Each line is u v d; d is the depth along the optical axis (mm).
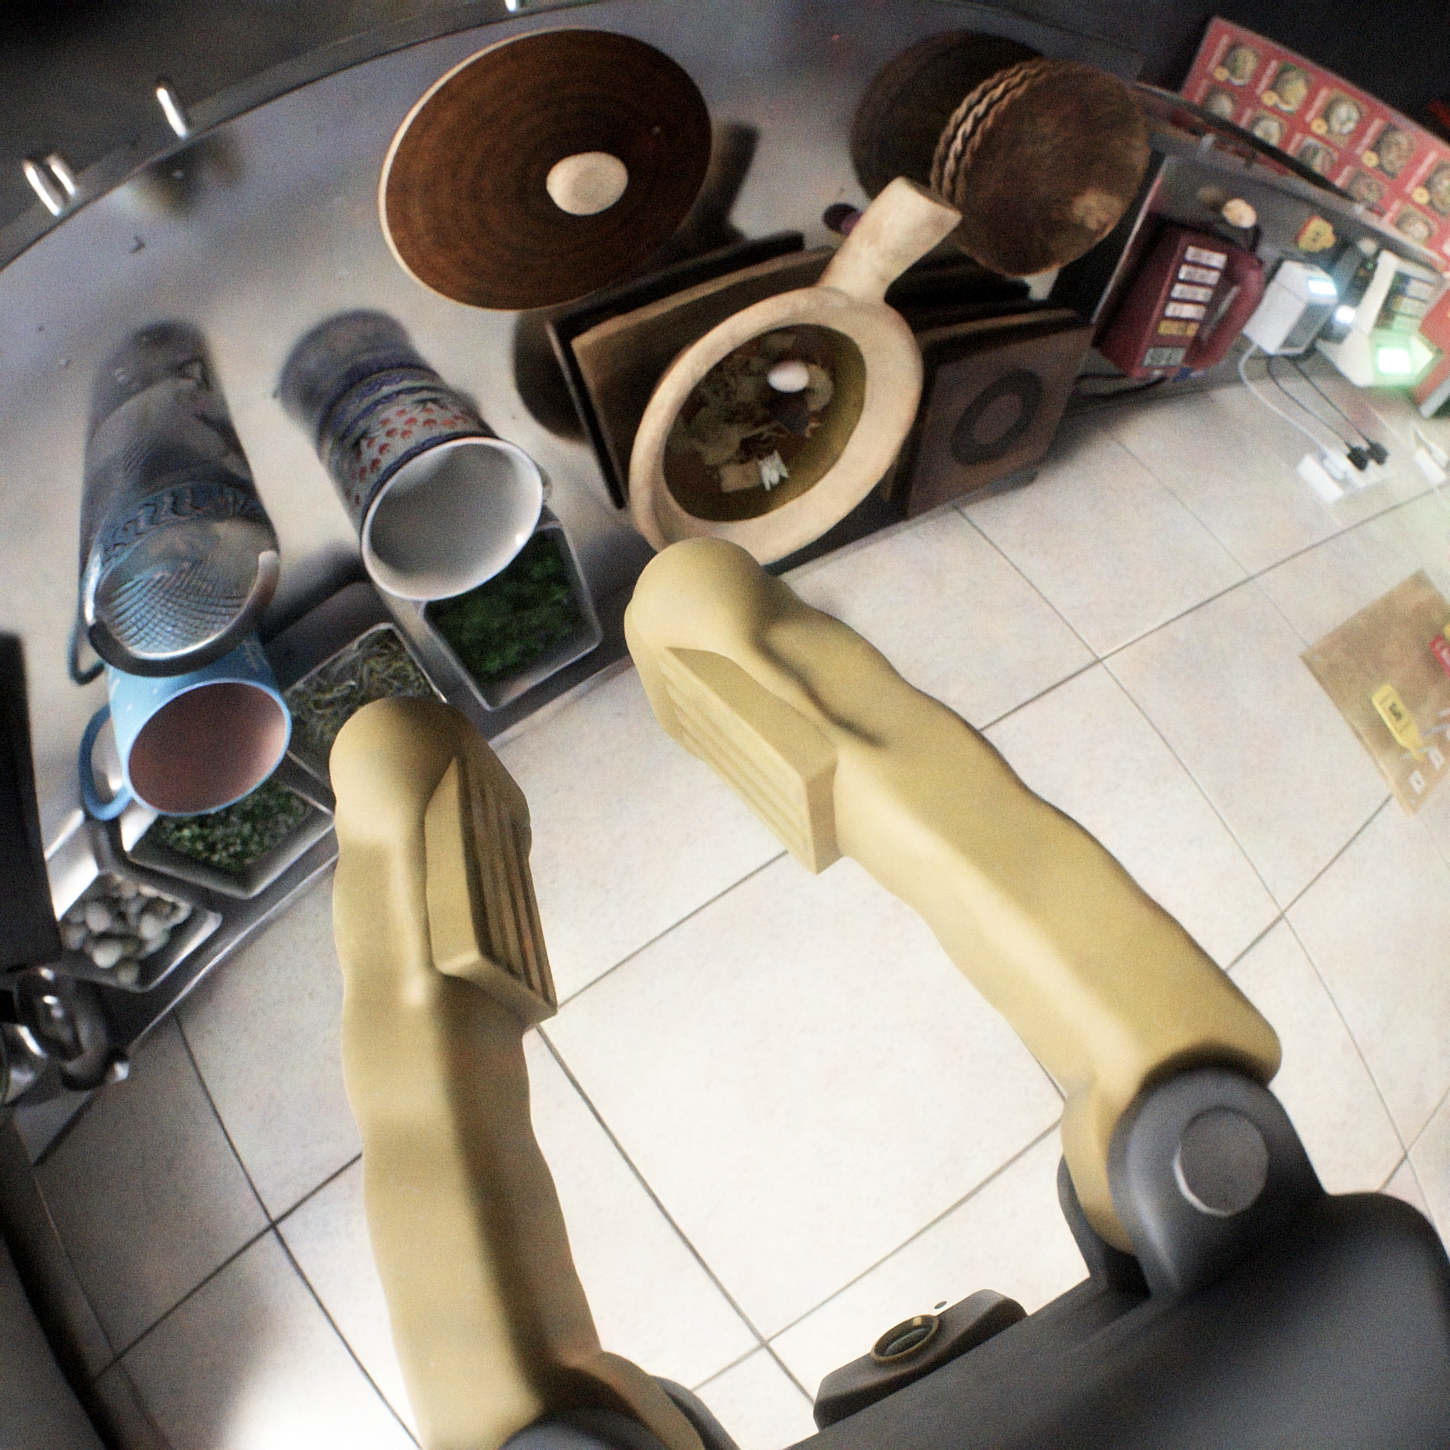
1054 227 289
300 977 503
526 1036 512
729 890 538
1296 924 572
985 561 594
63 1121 440
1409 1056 567
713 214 235
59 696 237
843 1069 526
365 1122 64
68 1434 350
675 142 166
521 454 252
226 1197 475
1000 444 504
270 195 96
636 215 206
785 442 413
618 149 156
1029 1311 512
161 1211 466
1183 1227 51
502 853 84
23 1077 405
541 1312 60
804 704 73
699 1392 488
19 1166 449
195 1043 488
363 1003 68
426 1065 65
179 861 390
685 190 204
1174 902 563
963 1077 531
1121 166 221
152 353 128
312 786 448
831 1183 515
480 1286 58
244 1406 450
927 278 347
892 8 100
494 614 425
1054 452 626
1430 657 633
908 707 74
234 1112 484
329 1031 500
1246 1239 50
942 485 523
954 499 555
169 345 131
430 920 69
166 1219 465
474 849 73
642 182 184
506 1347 56
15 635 182
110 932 381
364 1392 465
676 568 72
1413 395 763
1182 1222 52
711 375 321
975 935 69
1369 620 626
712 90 144
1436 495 728
